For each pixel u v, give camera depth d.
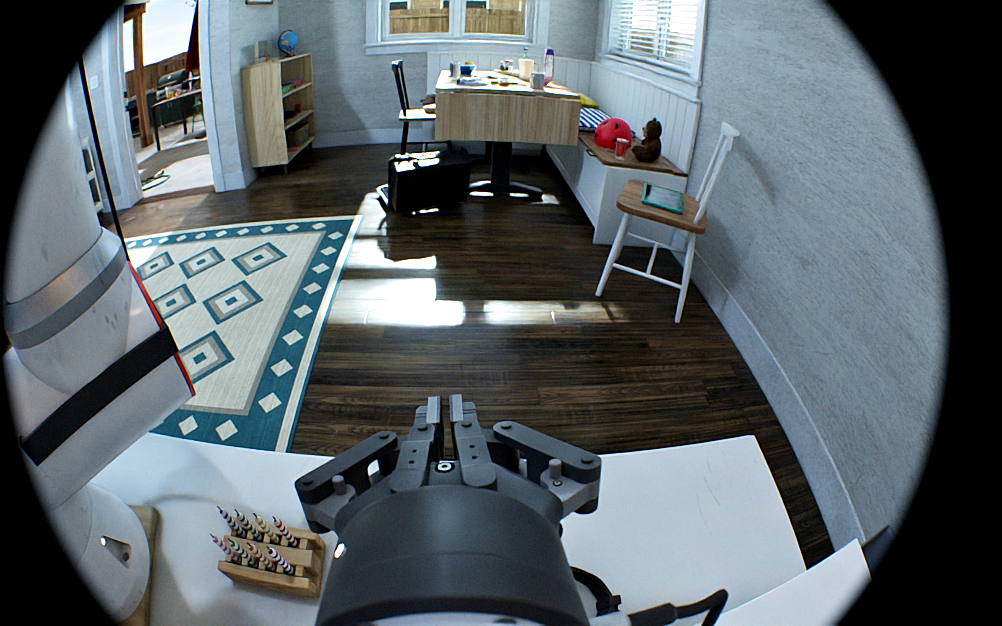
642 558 0.299
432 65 3.329
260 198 2.758
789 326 1.305
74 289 0.152
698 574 0.279
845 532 0.814
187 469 0.338
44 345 0.139
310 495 0.154
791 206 1.247
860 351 0.912
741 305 1.640
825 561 0.158
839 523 0.857
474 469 0.153
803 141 1.105
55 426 0.147
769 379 1.402
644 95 2.390
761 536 0.298
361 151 3.577
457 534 0.094
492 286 1.929
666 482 0.359
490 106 2.159
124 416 0.197
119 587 0.188
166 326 0.214
